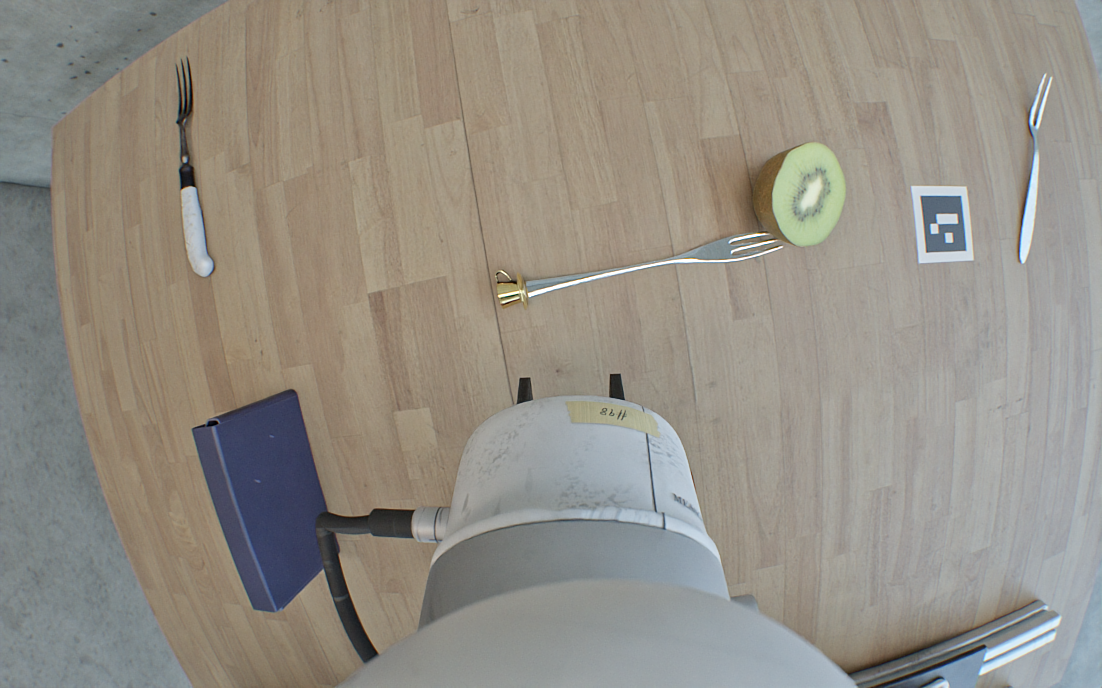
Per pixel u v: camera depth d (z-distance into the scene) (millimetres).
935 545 262
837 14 225
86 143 293
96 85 359
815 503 267
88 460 569
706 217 254
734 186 249
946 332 244
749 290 256
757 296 256
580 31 246
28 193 476
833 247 247
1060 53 200
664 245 258
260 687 347
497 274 257
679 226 256
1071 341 230
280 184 277
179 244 292
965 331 242
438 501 293
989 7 206
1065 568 250
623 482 110
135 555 345
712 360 263
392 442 291
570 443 120
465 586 81
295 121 270
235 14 264
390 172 269
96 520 558
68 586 467
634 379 270
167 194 288
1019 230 228
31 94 308
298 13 260
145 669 554
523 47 251
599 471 112
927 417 252
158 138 284
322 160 272
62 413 532
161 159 285
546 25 247
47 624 408
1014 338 237
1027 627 236
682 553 86
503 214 265
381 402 288
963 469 253
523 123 257
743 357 261
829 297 251
